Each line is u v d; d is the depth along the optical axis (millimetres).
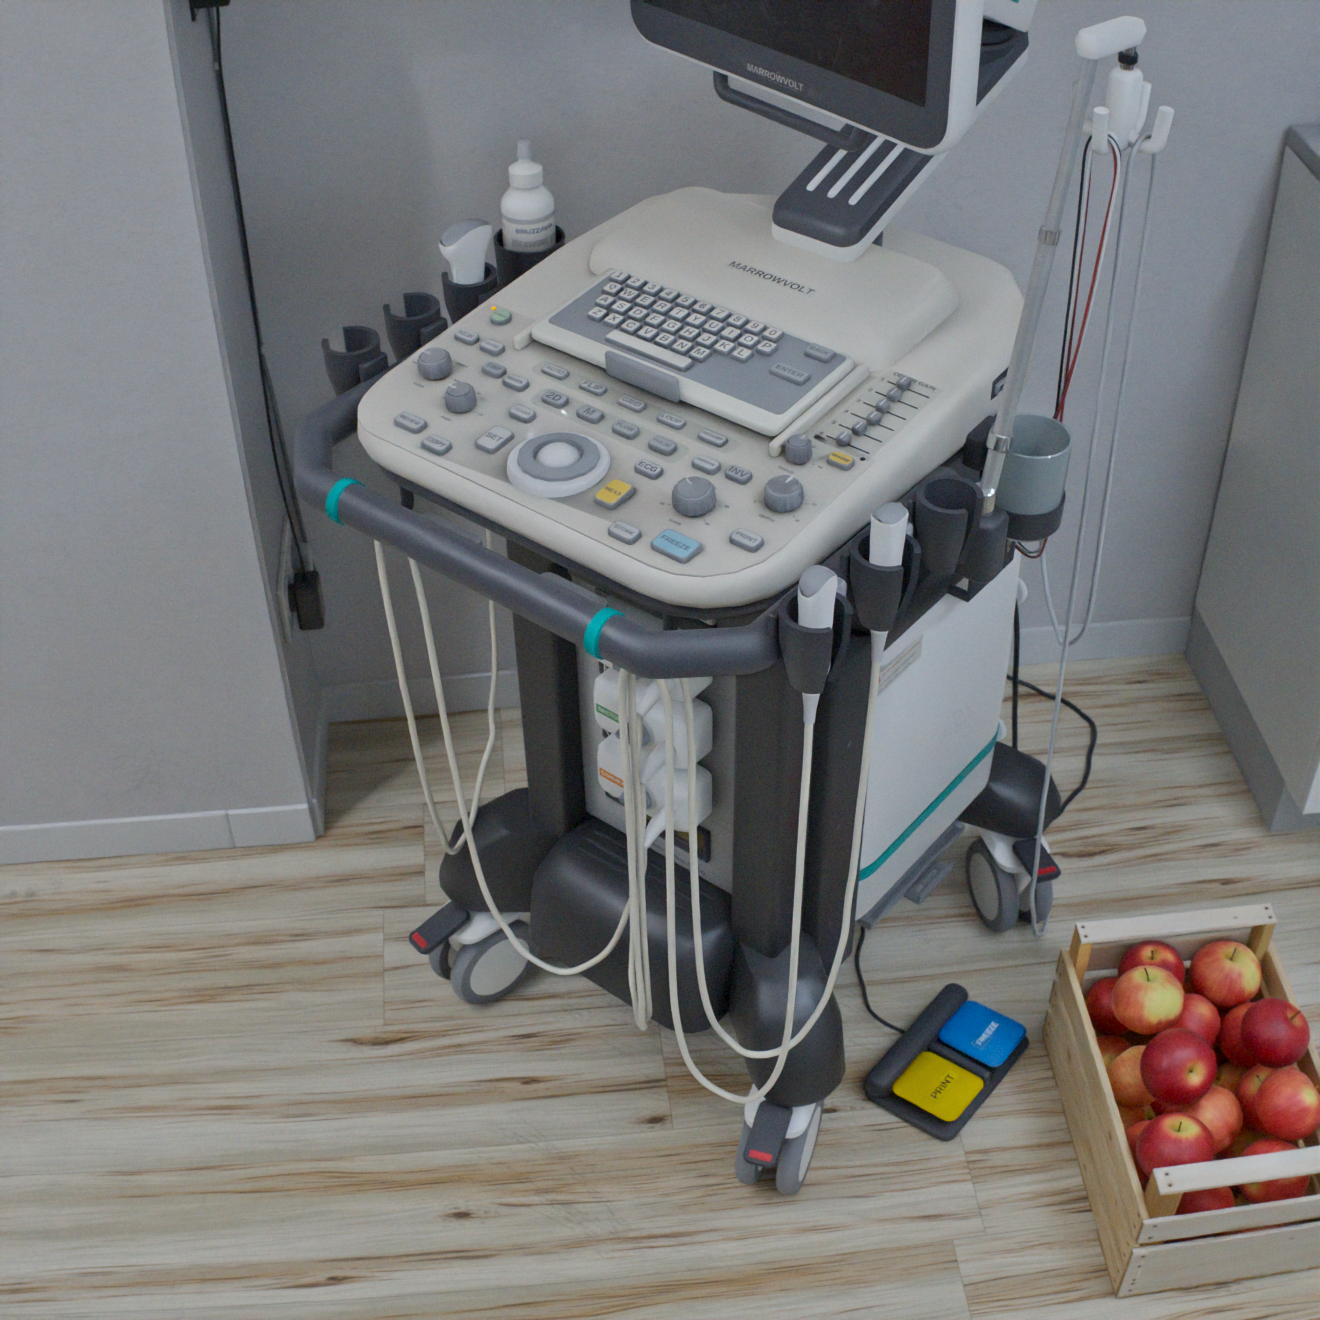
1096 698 2620
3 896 2335
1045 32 2017
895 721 1828
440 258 2132
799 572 1426
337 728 2586
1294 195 2130
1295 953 2243
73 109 1702
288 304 2147
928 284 1625
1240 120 2117
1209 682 2596
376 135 2015
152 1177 2004
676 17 1597
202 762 2302
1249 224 2218
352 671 2543
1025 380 1642
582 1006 2201
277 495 2266
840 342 1575
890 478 1484
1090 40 1322
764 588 1408
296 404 2242
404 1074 2122
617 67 1995
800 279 1643
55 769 2281
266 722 2269
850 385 1541
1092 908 2311
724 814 1853
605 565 1430
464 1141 2049
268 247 2092
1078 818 2435
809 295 1623
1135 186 2166
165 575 2098
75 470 1986
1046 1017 2131
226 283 1945
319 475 1530
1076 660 2682
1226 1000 2006
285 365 2203
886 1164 2020
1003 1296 1884
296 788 2351
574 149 2057
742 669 1369
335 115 1992
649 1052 2147
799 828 1499
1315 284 2103
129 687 2205
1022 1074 2113
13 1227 1945
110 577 2090
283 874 2369
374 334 1660
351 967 2248
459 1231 1956
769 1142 1875
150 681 2203
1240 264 2257
